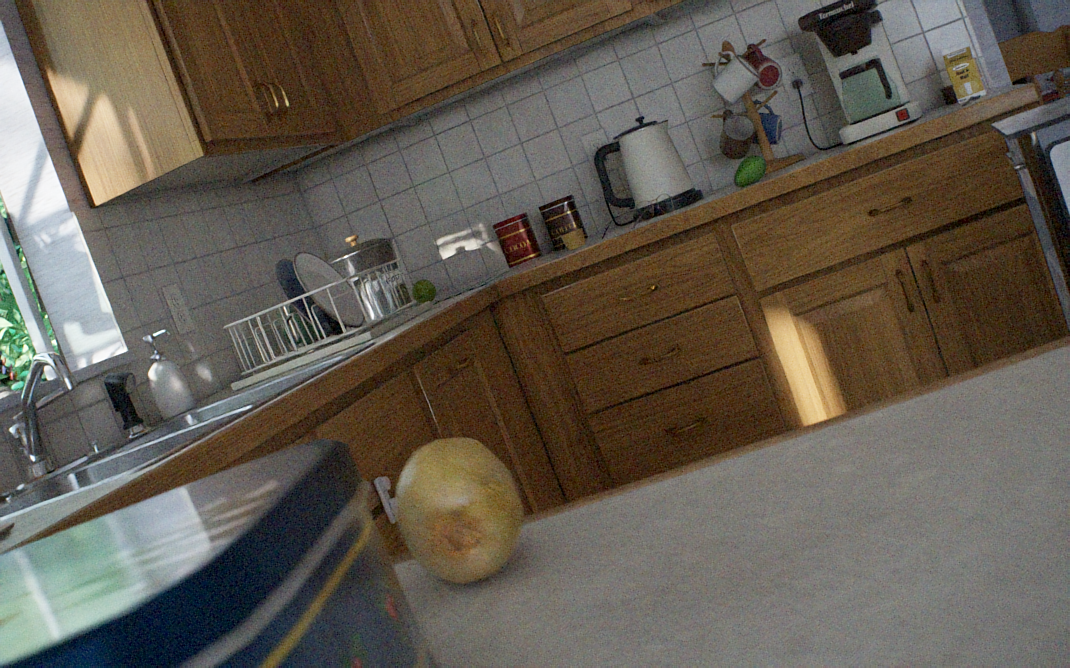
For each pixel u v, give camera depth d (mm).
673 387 2823
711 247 2745
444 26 3087
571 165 3396
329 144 3137
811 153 3245
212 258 2968
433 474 409
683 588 336
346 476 326
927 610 259
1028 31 6656
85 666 205
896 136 2592
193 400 2440
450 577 414
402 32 3114
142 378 2523
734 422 2804
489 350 2798
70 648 205
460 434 2399
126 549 289
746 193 2687
